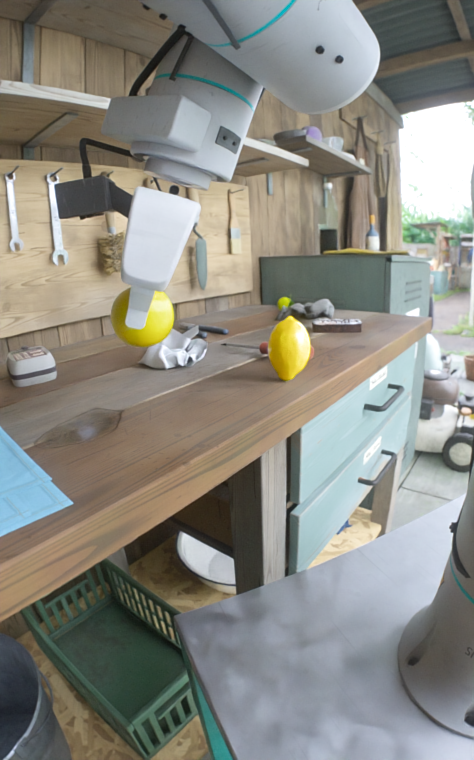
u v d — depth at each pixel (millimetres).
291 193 1450
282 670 290
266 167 1089
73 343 858
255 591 383
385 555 418
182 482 313
